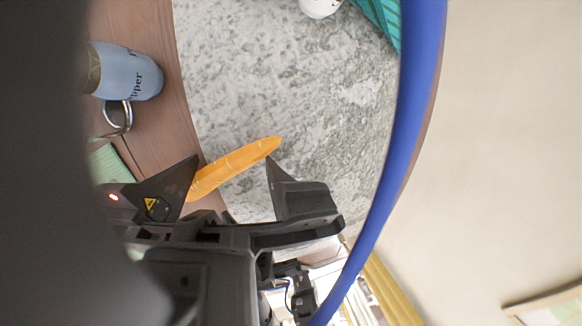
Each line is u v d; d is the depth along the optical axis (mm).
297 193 62
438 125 369
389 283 558
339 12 80
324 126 137
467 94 233
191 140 109
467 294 192
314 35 89
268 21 76
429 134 418
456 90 265
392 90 133
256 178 147
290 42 89
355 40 97
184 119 98
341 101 127
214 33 71
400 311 419
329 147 151
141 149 95
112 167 86
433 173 419
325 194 69
